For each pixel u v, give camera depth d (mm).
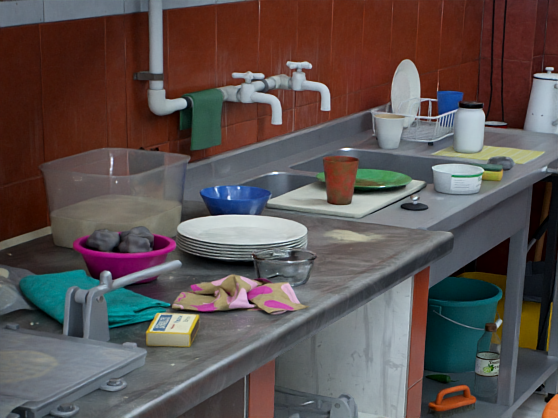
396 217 2926
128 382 1898
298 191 3085
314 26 3586
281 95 3488
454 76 4614
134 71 2861
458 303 3908
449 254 3081
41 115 2603
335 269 2506
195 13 3038
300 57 3545
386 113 3778
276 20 3388
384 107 3887
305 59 3574
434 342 3981
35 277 2232
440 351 3988
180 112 3028
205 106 3043
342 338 2883
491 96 4772
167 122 3015
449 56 4535
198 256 2555
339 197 2958
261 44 3341
